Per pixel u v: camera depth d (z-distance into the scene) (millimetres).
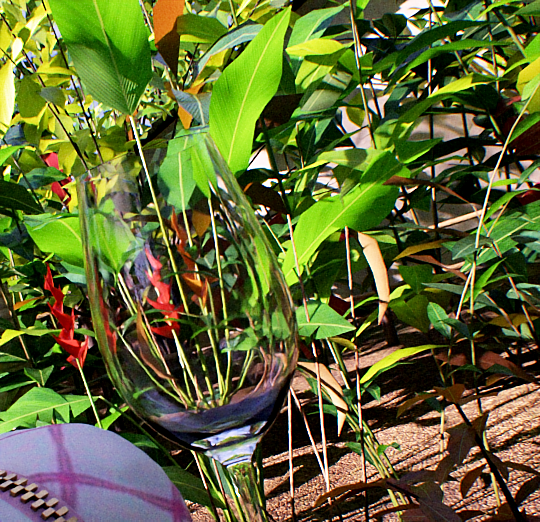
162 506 221
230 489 3538
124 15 2783
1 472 209
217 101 2781
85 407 3107
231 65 2681
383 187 3343
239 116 2831
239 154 2946
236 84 2751
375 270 2570
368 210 3392
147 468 226
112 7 2746
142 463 226
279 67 2766
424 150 3225
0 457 221
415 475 1866
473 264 2912
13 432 246
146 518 214
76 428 236
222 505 2987
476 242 2904
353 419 2947
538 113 2711
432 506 1799
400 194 6479
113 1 2733
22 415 3113
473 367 2917
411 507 1924
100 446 227
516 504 1805
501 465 1759
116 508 209
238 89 2765
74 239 2696
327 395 3046
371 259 2561
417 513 2128
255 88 2789
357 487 1885
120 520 208
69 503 204
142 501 217
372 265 2566
